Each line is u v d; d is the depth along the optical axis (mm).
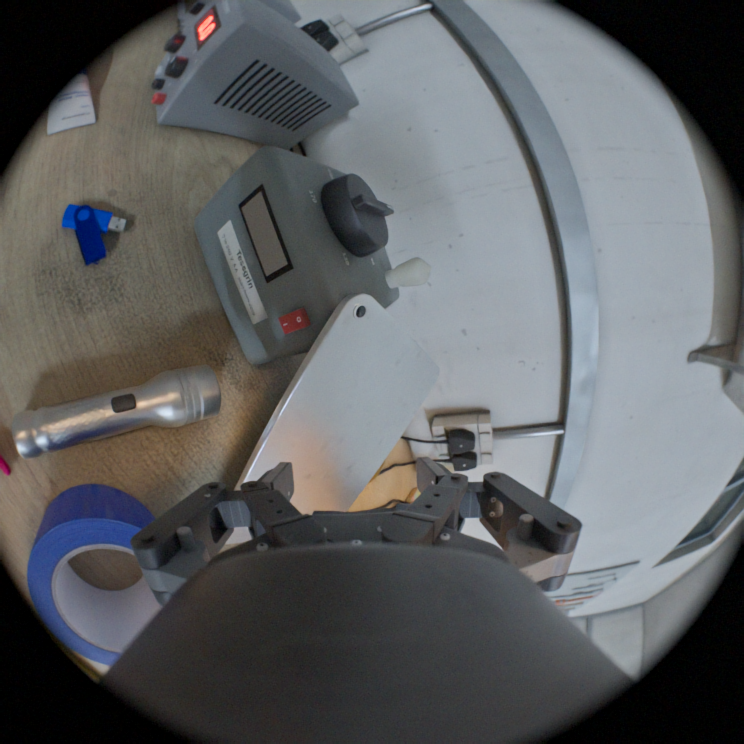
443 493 76
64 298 80
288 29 76
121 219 109
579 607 803
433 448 572
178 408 135
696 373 194
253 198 135
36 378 61
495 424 471
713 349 148
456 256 355
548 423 416
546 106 158
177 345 171
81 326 95
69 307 85
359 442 227
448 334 426
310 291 158
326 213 163
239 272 173
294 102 177
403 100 240
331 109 215
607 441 365
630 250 211
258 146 250
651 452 309
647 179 130
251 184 131
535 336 358
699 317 160
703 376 182
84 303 96
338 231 171
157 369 153
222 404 205
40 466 53
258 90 134
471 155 261
